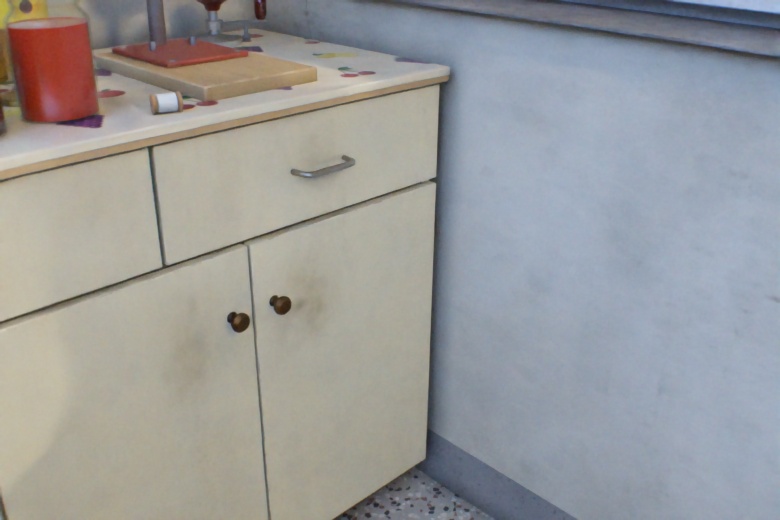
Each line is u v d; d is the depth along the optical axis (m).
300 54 1.324
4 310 0.864
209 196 1.014
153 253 0.980
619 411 1.220
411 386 1.468
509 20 1.156
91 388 0.976
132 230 0.949
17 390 0.905
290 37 1.483
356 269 1.258
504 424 1.420
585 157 1.131
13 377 0.896
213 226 1.033
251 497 1.250
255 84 1.058
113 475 1.042
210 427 1.140
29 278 0.873
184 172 0.976
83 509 1.024
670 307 1.100
